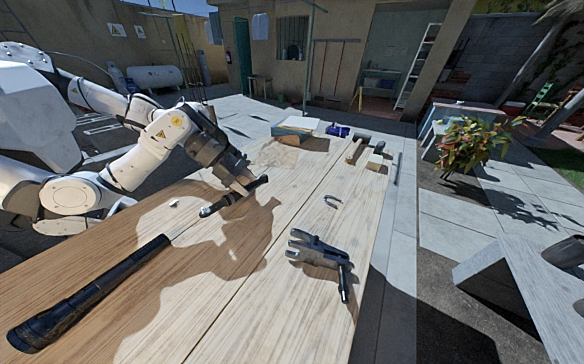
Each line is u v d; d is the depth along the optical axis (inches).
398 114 187.68
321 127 147.27
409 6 189.78
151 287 14.96
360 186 27.35
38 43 152.04
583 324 27.18
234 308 13.93
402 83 246.91
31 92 16.11
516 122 69.77
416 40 217.99
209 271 16.19
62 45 162.57
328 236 19.69
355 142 40.98
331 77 177.77
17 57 18.47
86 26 170.18
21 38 144.82
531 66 188.14
